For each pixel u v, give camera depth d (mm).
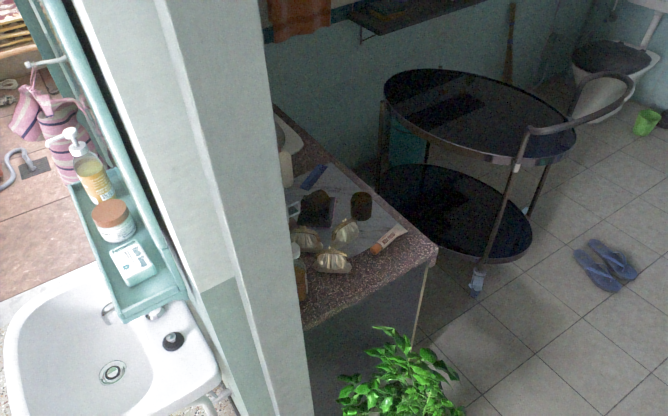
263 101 515
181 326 1049
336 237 1182
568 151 1586
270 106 524
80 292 1163
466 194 2252
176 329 1044
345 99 2348
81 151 869
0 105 3406
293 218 1313
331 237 1190
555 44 3126
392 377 1191
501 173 2627
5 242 2393
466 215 2149
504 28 2719
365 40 2191
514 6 2610
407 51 2389
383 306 1252
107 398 1076
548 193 2493
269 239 664
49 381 1085
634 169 2607
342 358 1308
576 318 1938
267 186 598
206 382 956
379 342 1391
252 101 507
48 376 1093
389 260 1189
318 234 1179
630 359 1799
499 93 1879
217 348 974
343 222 1174
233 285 746
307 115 2270
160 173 543
